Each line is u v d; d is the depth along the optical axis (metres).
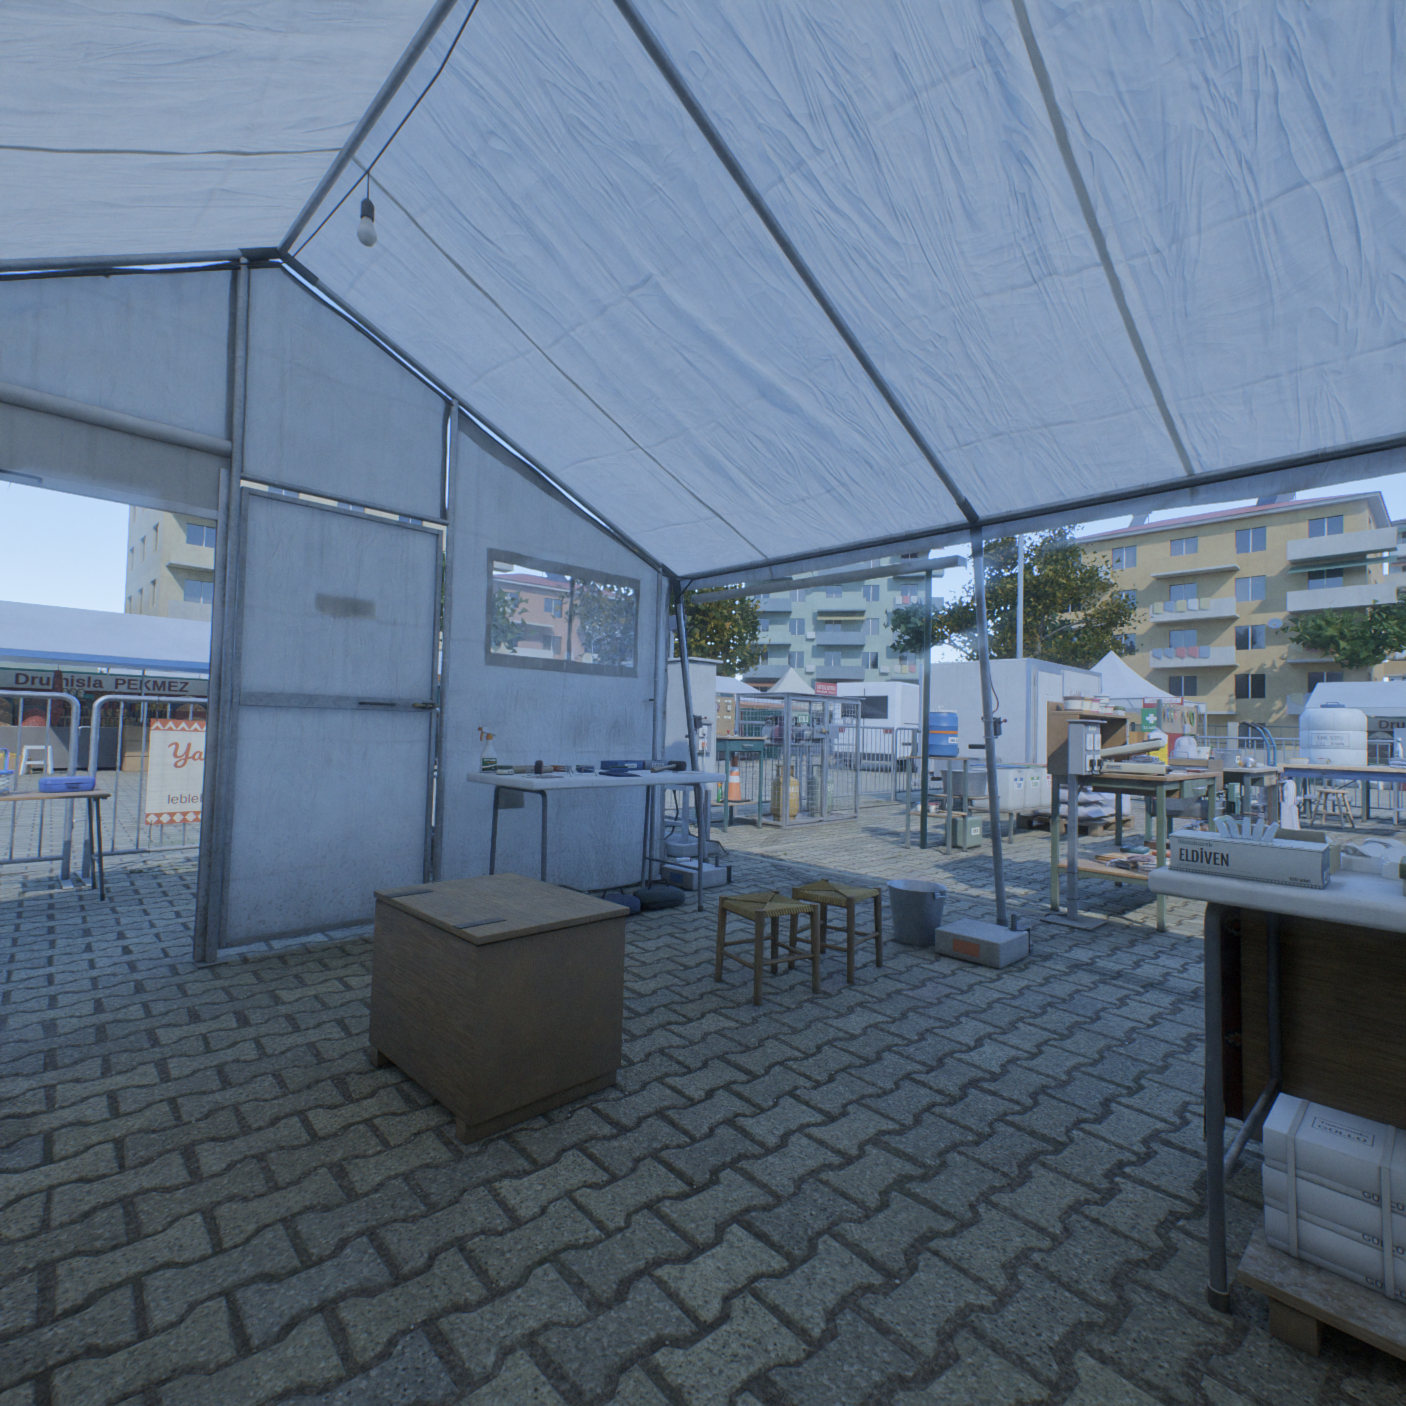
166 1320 1.229
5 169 2.123
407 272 3.067
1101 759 3.967
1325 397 2.297
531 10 2.028
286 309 3.213
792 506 3.615
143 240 2.764
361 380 3.440
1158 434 2.610
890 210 2.213
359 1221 1.464
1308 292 2.013
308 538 3.264
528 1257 1.374
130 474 2.830
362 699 3.390
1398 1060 1.635
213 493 3.012
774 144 2.144
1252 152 1.763
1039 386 2.586
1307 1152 1.315
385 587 3.494
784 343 2.745
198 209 2.688
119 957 3.024
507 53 2.142
